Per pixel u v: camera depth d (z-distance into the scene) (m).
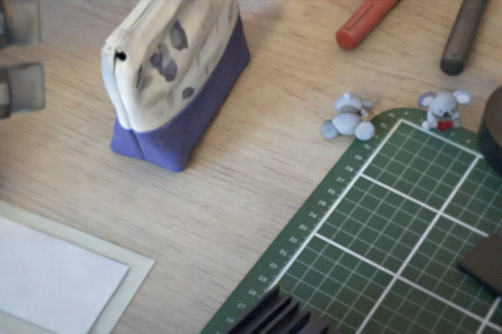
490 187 0.591
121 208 0.580
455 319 0.534
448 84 0.649
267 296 0.495
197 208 0.582
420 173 0.597
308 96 0.640
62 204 0.581
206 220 0.576
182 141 0.587
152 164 0.602
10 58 0.656
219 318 0.531
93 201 0.583
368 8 0.667
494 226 0.573
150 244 0.565
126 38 0.511
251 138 0.616
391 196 0.585
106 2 0.692
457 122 0.616
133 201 0.584
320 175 0.599
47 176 0.594
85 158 0.604
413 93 0.643
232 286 0.548
